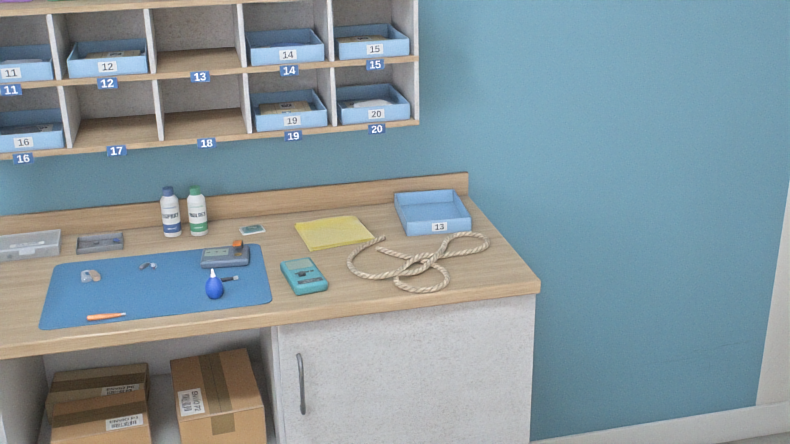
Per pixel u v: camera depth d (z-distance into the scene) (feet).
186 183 7.144
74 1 5.965
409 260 6.370
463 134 7.511
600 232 8.143
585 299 8.368
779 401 9.350
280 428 6.290
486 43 7.271
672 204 8.204
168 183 7.112
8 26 6.411
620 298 8.450
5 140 6.022
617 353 8.672
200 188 7.184
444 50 7.216
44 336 5.589
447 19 7.130
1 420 5.810
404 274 6.187
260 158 7.203
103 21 6.538
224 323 5.764
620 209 8.103
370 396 6.288
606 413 8.906
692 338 8.805
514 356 6.432
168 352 7.584
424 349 6.246
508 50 7.333
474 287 6.091
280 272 6.358
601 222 8.108
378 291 6.063
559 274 8.208
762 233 8.539
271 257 6.591
